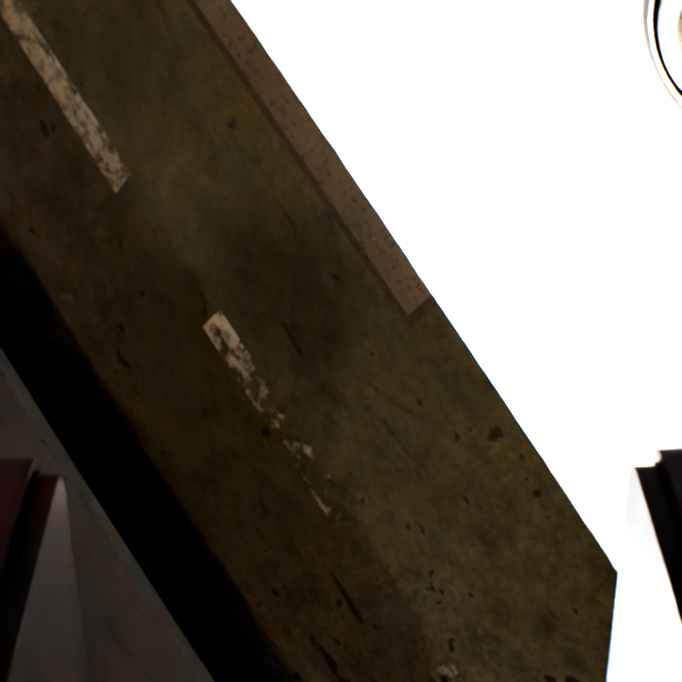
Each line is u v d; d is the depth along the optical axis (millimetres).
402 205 394
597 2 329
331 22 386
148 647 2032
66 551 131
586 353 370
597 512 388
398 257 1697
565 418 383
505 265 378
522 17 345
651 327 353
